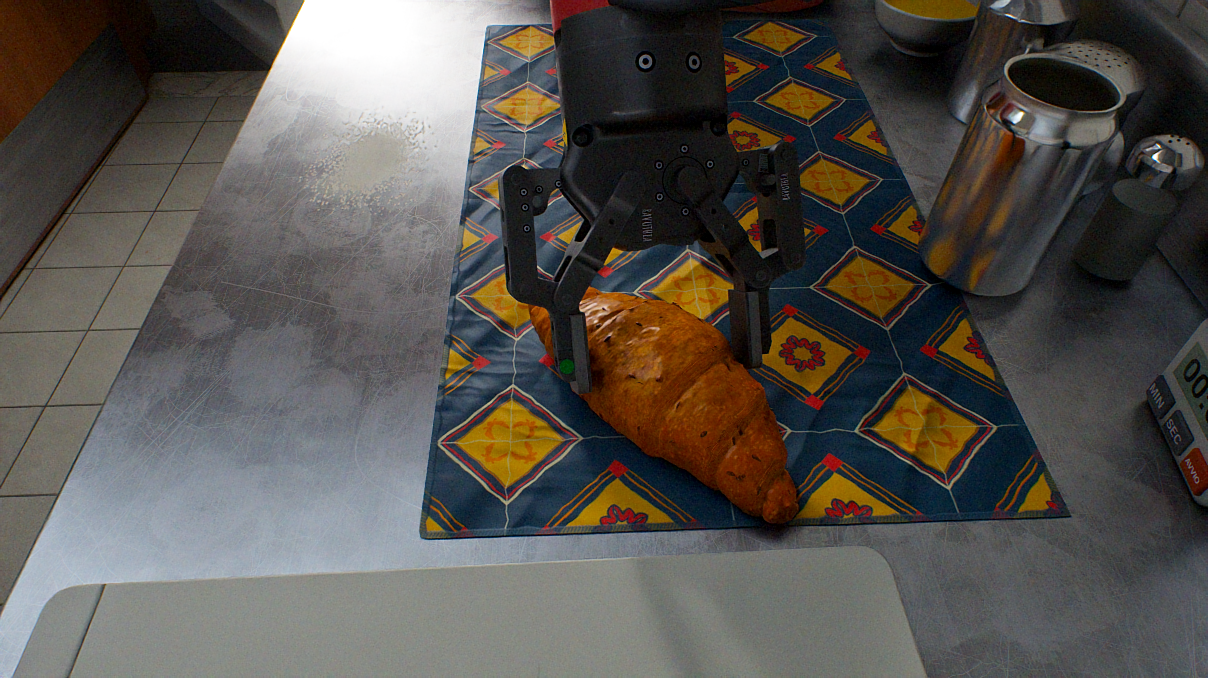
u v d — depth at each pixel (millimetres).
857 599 325
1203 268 455
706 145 360
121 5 2270
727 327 445
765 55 658
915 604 336
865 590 328
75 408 1547
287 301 462
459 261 484
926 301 460
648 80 324
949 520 363
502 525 361
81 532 360
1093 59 466
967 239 433
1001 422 400
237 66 2460
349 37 683
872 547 354
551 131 582
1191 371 374
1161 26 483
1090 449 390
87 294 1765
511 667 307
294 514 366
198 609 323
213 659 309
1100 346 437
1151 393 400
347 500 371
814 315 452
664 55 323
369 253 491
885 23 642
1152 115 492
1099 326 447
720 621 319
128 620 319
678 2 302
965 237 434
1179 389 382
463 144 572
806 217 513
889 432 396
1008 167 398
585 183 350
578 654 310
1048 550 353
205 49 2535
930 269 463
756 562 336
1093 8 545
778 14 712
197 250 493
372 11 717
